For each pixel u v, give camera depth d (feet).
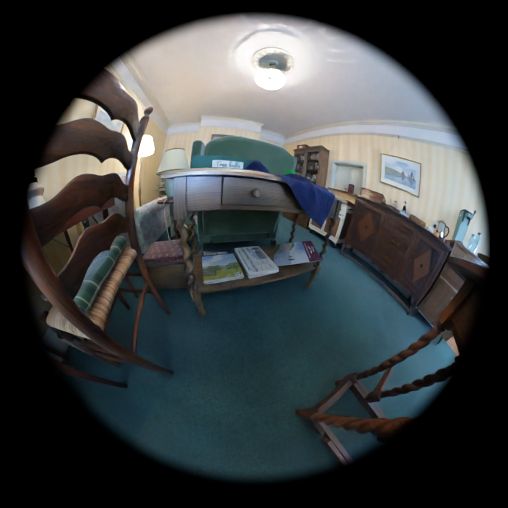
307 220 7.583
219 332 1.771
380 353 0.850
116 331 0.799
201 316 1.985
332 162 5.574
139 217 2.017
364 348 1.184
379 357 0.778
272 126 7.042
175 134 5.540
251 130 6.995
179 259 2.011
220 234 3.306
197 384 0.801
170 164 1.893
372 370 0.364
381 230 2.904
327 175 6.368
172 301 2.091
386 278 3.405
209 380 0.927
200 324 1.826
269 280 2.183
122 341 0.737
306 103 2.820
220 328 1.848
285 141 9.238
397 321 1.335
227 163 1.326
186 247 1.353
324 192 1.549
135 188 3.824
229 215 3.007
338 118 3.018
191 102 2.675
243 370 1.196
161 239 4.392
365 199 3.342
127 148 0.366
